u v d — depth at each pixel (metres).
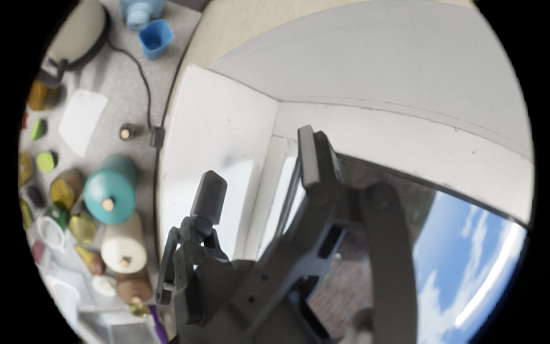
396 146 0.127
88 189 0.151
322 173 0.063
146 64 0.252
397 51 0.054
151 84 0.281
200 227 0.096
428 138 0.104
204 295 0.053
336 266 2.300
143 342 0.349
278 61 0.111
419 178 0.126
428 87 0.066
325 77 0.118
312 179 0.059
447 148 0.090
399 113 0.124
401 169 0.123
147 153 0.326
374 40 0.055
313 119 0.195
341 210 0.050
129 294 0.214
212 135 0.178
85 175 0.210
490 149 0.055
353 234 3.325
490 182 0.055
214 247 0.093
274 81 0.158
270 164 0.242
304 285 0.058
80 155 0.191
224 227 0.228
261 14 0.081
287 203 0.249
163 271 0.078
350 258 2.586
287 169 0.234
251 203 0.253
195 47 0.230
